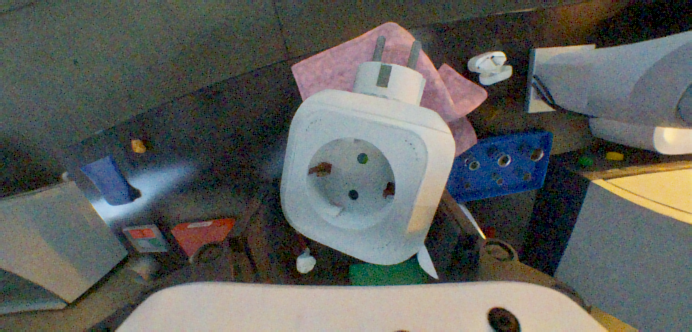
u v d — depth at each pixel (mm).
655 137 245
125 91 1198
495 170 392
